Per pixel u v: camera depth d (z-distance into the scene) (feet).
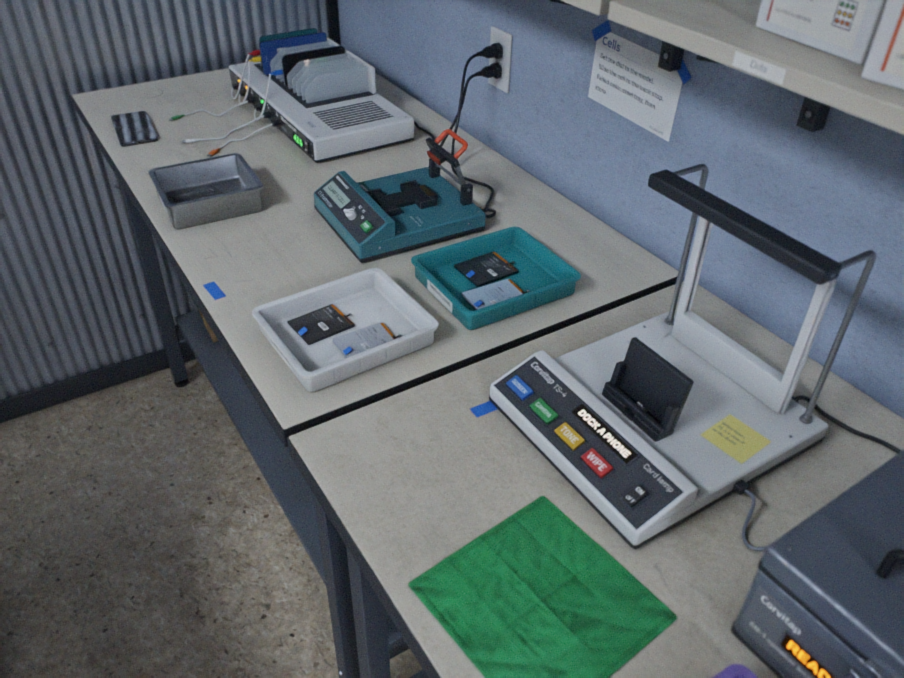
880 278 3.278
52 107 6.126
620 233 4.504
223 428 7.321
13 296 6.772
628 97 4.195
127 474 6.849
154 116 5.707
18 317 6.907
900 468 2.481
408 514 2.859
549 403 3.148
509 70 5.017
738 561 2.726
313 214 4.606
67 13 5.843
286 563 6.154
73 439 7.170
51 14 5.793
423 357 3.577
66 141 6.322
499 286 3.994
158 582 5.994
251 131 5.531
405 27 6.001
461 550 2.733
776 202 3.602
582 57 4.409
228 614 5.791
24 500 6.598
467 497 2.929
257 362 3.525
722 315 3.884
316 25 6.923
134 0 6.050
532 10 4.650
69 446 7.100
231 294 3.942
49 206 6.536
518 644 2.452
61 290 6.978
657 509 2.730
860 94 2.160
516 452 3.117
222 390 6.623
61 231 6.688
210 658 5.515
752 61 2.419
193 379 7.860
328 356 3.551
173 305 7.658
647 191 4.305
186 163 4.740
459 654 2.430
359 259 4.172
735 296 4.000
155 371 7.927
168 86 6.185
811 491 2.986
